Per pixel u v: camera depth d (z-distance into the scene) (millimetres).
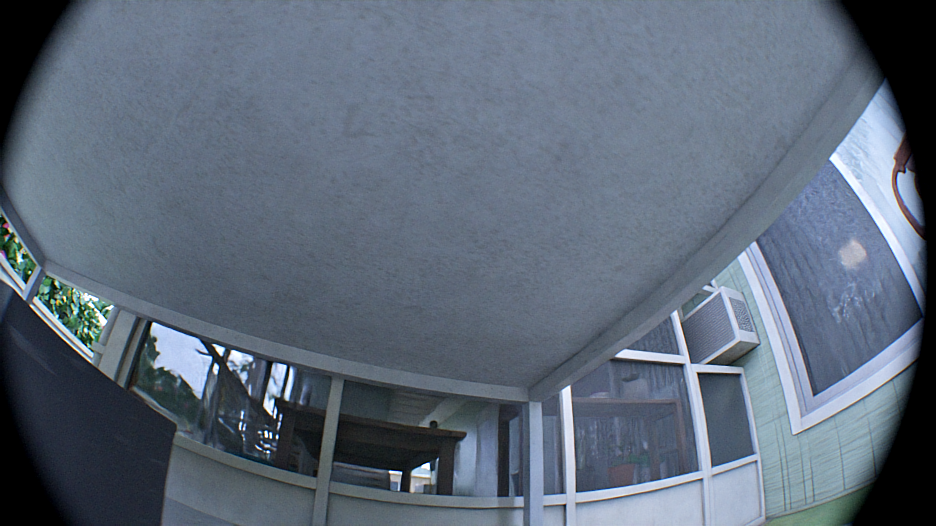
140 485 216
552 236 525
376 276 621
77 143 345
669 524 964
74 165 381
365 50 316
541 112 369
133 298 764
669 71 302
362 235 541
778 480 1045
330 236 544
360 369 918
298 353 885
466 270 598
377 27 295
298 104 364
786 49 228
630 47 291
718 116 331
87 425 150
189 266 627
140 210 492
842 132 245
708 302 1738
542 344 799
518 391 1018
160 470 267
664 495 1041
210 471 732
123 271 664
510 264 581
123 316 830
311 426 927
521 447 1064
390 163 435
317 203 490
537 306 675
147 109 333
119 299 740
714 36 253
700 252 519
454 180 454
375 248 563
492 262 579
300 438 895
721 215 458
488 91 353
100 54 240
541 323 725
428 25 295
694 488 1078
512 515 914
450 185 461
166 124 360
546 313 694
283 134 396
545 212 489
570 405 1175
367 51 317
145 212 496
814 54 213
